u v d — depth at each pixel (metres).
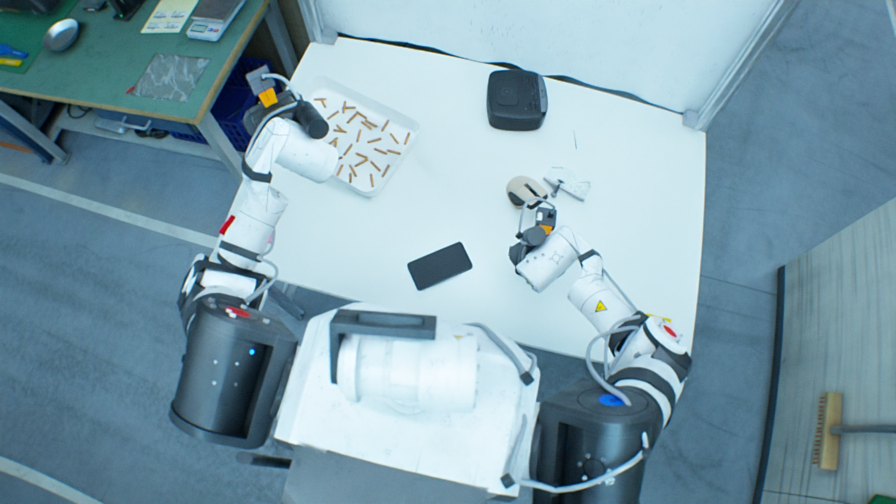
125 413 1.759
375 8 1.347
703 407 1.830
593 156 1.340
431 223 1.263
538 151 1.341
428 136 1.349
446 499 0.453
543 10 1.197
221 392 0.499
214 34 1.389
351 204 1.276
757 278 2.022
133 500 1.635
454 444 0.477
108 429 1.729
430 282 1.195
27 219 2.049
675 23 1.114
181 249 2.016
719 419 1.811
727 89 1.187
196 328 0.508
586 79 1.413
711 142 2.258
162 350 1.862
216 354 0.497
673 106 1.390
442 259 1.215
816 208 2.156
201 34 1.391
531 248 0.971
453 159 1.326
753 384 1.859
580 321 1.184
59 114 2.276
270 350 0.532
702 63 1.195
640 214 1.284
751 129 2.299
